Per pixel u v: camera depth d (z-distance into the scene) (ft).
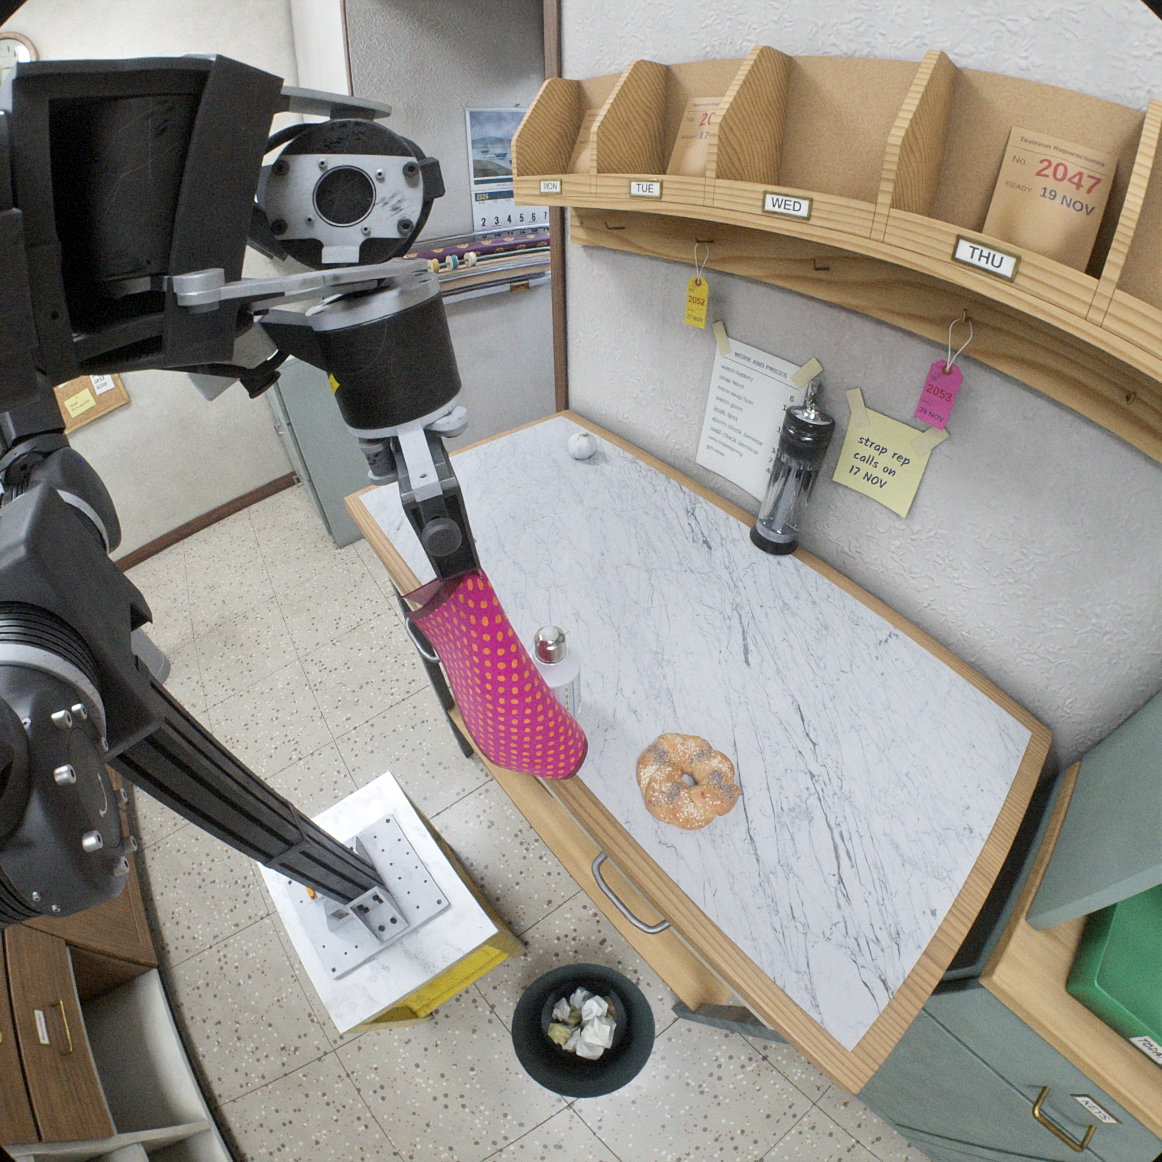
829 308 1.562
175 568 6.494
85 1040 1.426
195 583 6.247
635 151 1.588
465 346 6.052
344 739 4.630
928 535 1.667
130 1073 1.846
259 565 6.503
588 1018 2.541
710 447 2.391
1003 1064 0.926
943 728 1.485
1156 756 0.851
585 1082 2.176
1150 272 0.651
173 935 3.003
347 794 4.214
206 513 7.091
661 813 1.295
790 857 1.232
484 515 2.337
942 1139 1.428
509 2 3.325
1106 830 0.892
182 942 2.979
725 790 1.306
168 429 5.959
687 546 2.171
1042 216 0.773
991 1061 0.975
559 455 2.721
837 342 1.610
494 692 1.122
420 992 2.684
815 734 1.510
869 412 1.642
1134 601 1.053
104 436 5.266
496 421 7.096
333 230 0.431
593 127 1.449
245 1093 2.187
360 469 6.241
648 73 1.367
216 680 5.059
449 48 3.439
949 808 1.276
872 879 1.157
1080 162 0.640
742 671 1.699
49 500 0.666
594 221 2.126
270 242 0.948
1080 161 0.639
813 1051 0.852
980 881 1.098
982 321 1.109
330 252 0.412
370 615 5.826
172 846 3.604
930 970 0.947
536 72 4.117
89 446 5.158
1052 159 0.688
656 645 1.787
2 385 0.187
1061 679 1.370
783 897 1.152
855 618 1.863
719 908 1.146
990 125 0.774
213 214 0.273
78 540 0.758
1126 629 1.101
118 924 2.457
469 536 0.809
